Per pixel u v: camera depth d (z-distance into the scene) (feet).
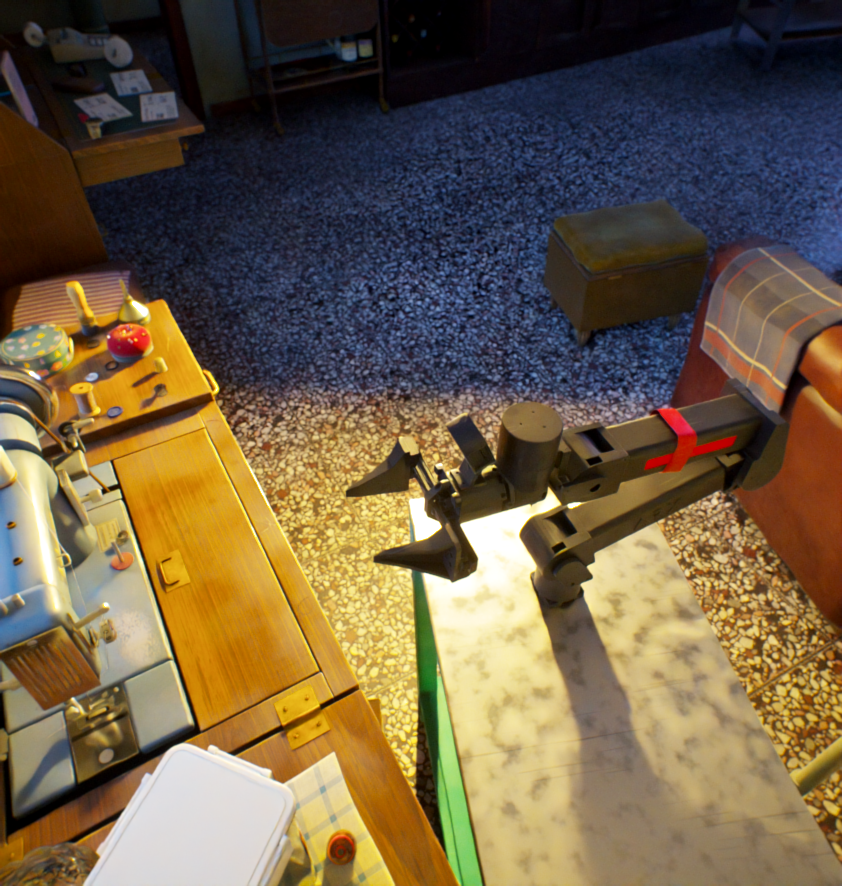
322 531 6.313
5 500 2.490
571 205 10.511
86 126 6.587
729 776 2.587
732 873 2.383
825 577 5.247
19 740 2.549
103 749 2.515
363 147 12.166
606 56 14.945
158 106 6.907
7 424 2.774
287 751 2.513
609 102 13.260
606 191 10.785
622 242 7.422
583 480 2.471
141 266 9.585
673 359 7.908
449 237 9.964
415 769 4.857
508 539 3.349
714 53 14.912
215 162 11.861
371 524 6.353
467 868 4.007
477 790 2.568
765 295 5.318
